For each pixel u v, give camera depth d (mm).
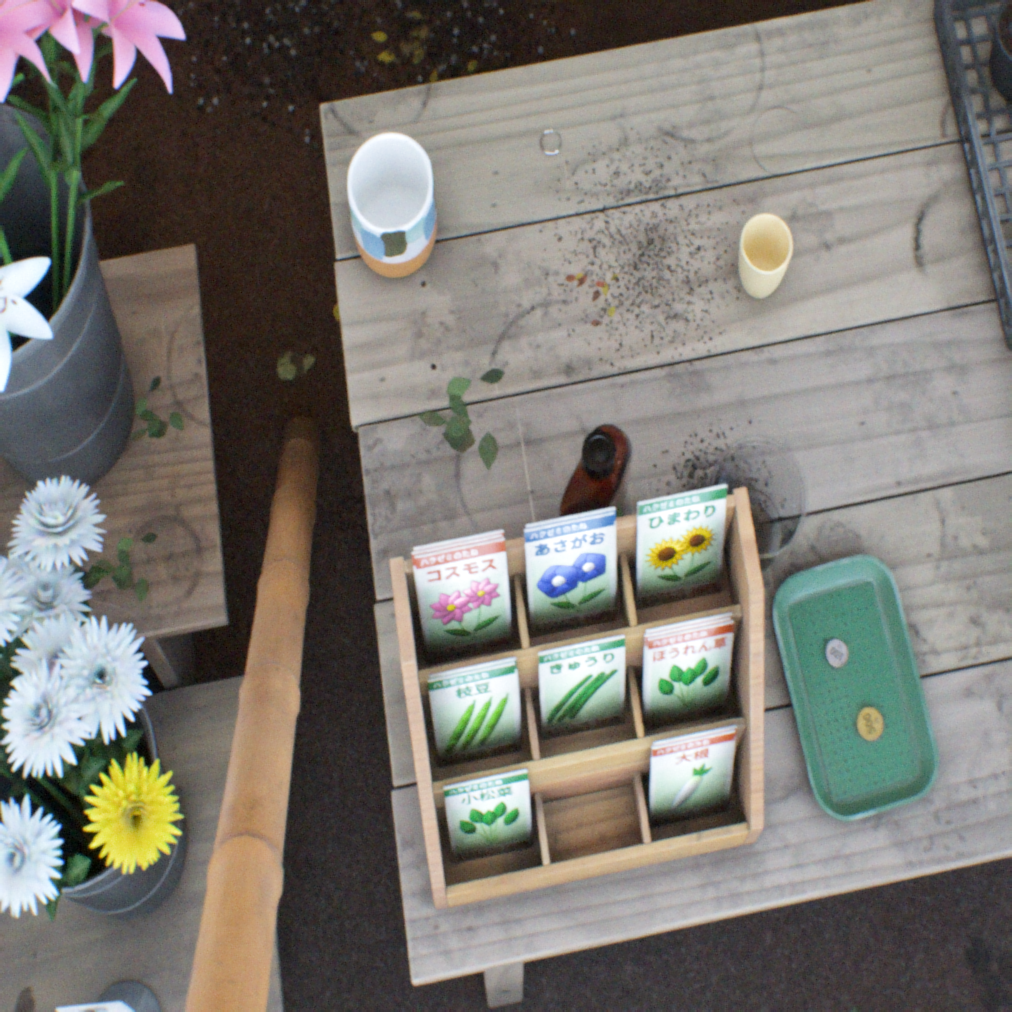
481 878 1661
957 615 1744
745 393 1805
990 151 1880
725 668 1573
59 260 1732
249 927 1042
